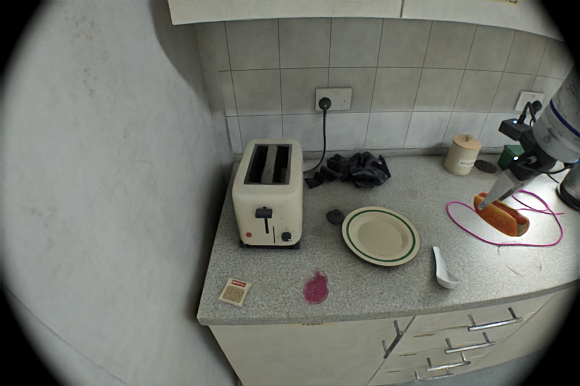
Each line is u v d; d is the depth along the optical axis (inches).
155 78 19.83
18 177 8.45
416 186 34.09
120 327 14.15
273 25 28.75
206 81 32.63
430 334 27.59
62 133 10.79
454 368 38.39
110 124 14.37
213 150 35.92
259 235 24.93
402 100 34.53
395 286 23.23
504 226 18.19
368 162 34.60
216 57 30.66
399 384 44.69
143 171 18.00
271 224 23.92
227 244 27.41
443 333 27.79
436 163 38.09
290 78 32.48
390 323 25.00
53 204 10.21
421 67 31.85
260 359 30.24
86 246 12.11
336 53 30.78
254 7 17.68
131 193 16.43
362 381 38.61
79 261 11.54
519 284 22.37
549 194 32.00
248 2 17.47
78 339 10.75
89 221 12.45
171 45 22.67
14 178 8.26
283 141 29.33
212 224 34.28
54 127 10.31
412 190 33.49
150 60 18.96
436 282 23.31
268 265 25.33
